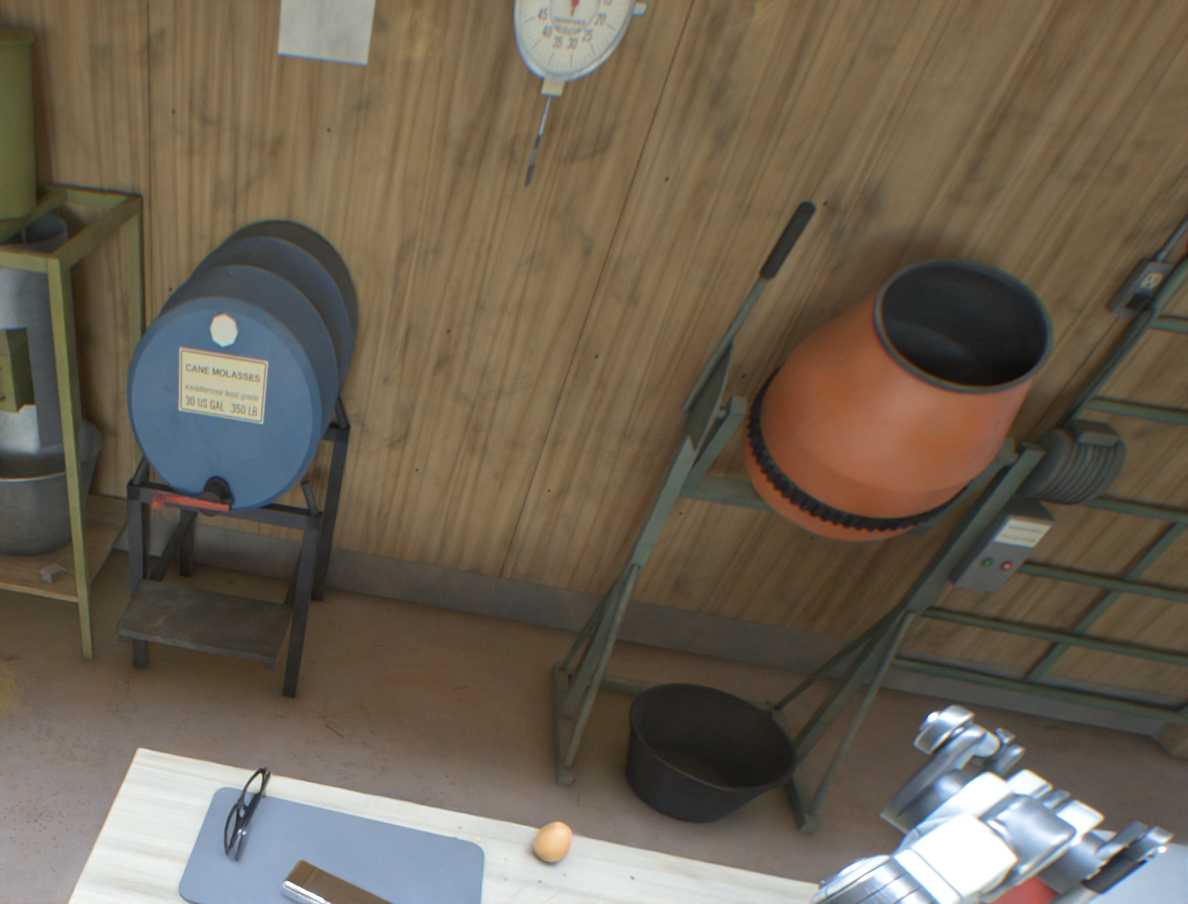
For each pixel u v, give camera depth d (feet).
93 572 8.380
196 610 7.496
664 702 7.998
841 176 6.358
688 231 6.785
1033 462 5.910
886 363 5.195
